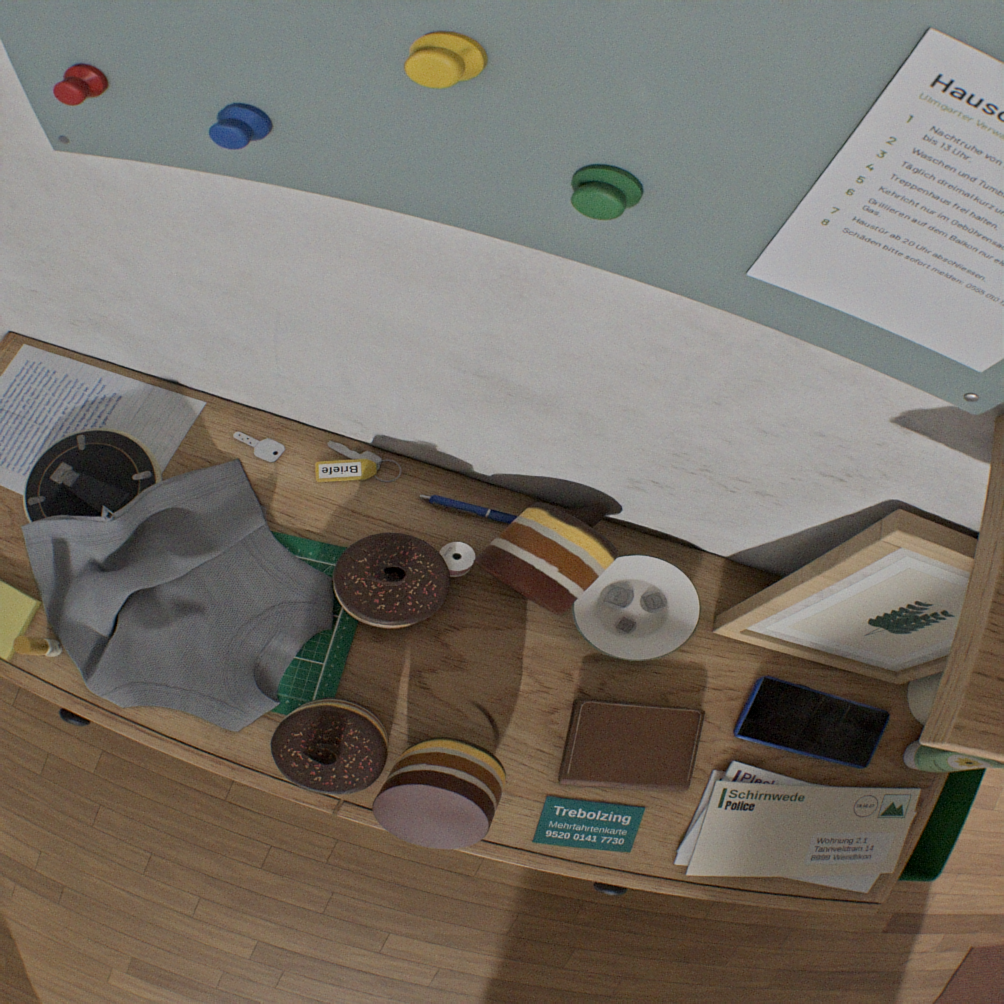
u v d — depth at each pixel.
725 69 0.165
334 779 0.516
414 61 0.180
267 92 0.225
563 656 0.640
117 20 0.184
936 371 0.277
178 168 0.304
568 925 1.249
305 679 0.606
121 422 0.657
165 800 1.243
